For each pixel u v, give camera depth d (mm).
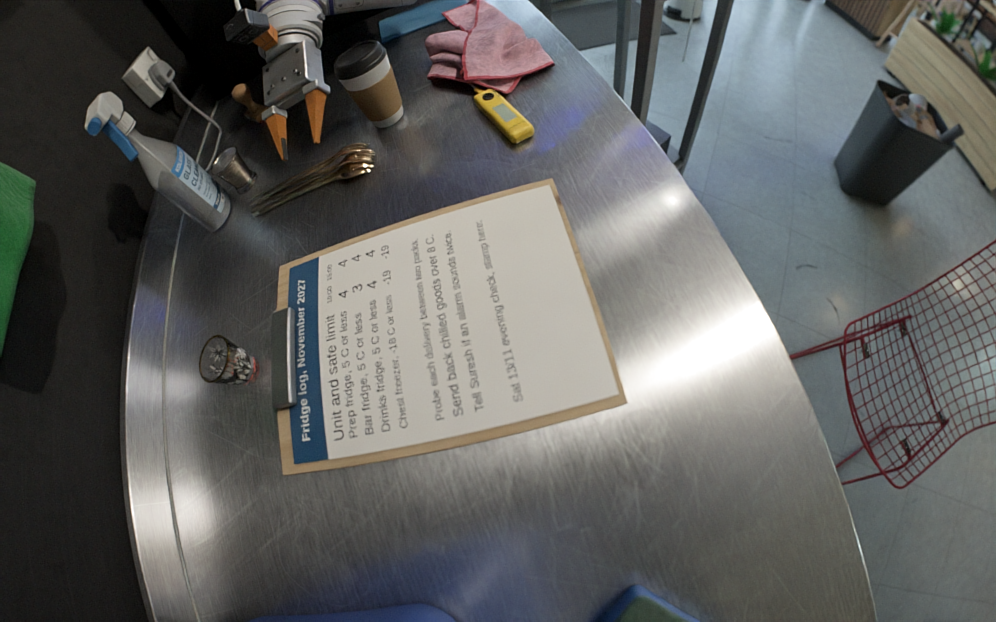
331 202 397
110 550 190
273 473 292
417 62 484
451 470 280
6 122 125
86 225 272
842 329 1114
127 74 325
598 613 227
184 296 387
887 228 1225
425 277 339
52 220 215
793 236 1268
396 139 420
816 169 1370
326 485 284
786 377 271
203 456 304
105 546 186
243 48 552
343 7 405
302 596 247
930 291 1093
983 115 1028
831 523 221
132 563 209
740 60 1687
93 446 224
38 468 145
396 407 299
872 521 853
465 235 350
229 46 530
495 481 274
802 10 1933
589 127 389
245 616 238
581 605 231
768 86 1591
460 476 278
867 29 1728
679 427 271
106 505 211
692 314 302
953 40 1073
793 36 1781
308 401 309
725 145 1459
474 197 370
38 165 187
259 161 457
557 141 386
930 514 792
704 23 1855
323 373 317
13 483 110
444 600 242
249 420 313
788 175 1372
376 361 316
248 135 493
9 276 125
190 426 318
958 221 1178
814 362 1092
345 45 552
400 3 443
